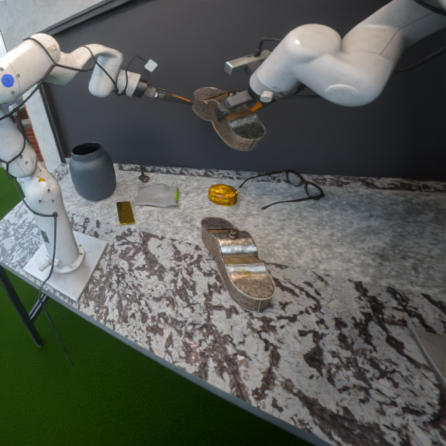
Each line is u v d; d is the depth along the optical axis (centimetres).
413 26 23.7
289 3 50.9
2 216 229.7
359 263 37.9
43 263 61.3
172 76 76.5
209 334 38.1
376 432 21.2
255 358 32.6
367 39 26.8
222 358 34.3
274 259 45.5
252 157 71.1
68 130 119.6
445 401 21.2
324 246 43.5
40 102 139.8
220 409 68.0
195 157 83.4
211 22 63.1
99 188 81.7
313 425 23.7
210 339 37.4
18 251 74.8
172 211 69.2
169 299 46.3
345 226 45.2
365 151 52.1
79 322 113.0
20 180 61.1
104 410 78.6
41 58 42.2
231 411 66.5
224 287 44.5
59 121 120.8
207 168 82.3
